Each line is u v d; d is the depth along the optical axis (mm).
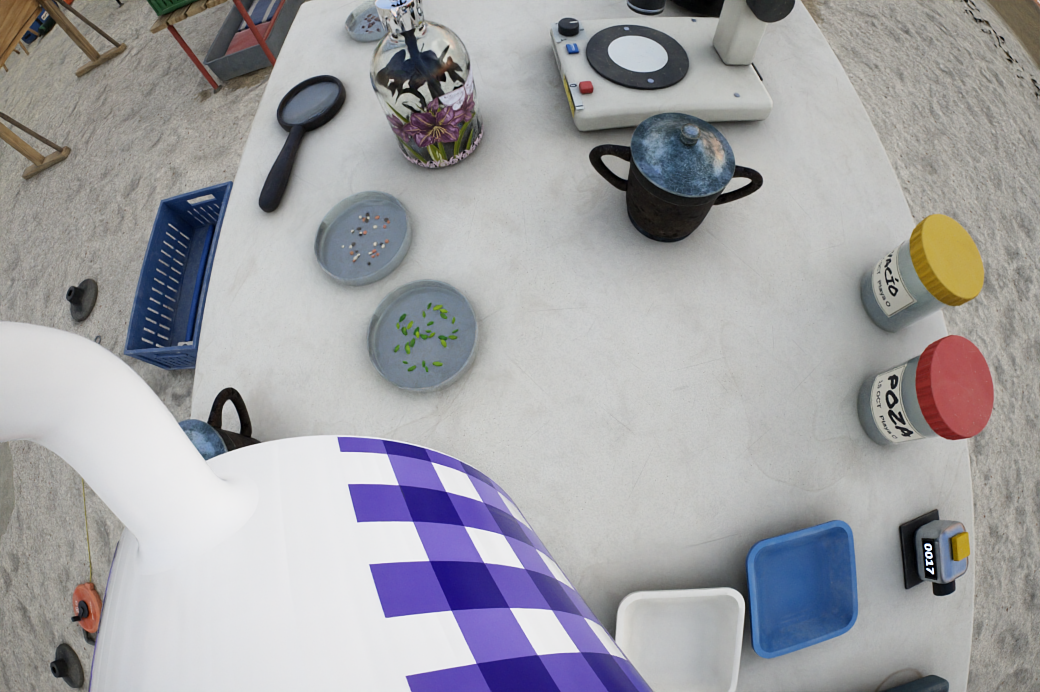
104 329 1249
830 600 283
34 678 875
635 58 395
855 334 347
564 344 361
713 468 327
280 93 471
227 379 371
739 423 335
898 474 311
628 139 413
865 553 296
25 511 1074
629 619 290
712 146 301
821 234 375
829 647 277
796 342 349
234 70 1501
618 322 363
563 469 335
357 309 381
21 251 1436
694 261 374
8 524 1060
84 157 1549
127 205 1401
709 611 294
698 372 348
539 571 55
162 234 1139
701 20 417
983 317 1064
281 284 393
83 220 1418
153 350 986
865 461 317
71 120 1684
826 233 375
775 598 293
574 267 379
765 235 377
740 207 386
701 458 330
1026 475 909
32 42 2369
